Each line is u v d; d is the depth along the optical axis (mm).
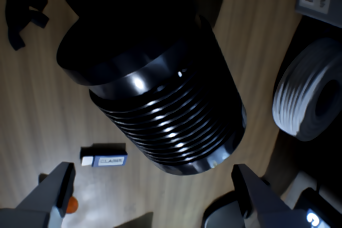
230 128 223
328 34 404
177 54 166
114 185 346
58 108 256
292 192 655
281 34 350
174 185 406
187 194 435
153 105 179
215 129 210
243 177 122
